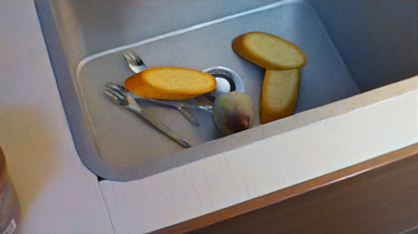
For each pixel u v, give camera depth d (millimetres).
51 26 964
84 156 863
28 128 885
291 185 847
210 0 1298
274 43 1274
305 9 1363
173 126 1231
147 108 1249
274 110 1224
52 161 861
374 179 929
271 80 1255
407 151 870
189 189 843
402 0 1036
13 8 983
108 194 840
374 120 892
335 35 1302
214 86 1249
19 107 900
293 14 1356
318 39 1326
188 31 1334
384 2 1090
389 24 1095
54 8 1142
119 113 1244
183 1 1275
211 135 1222
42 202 834
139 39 1316
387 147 872
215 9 1322
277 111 1223
